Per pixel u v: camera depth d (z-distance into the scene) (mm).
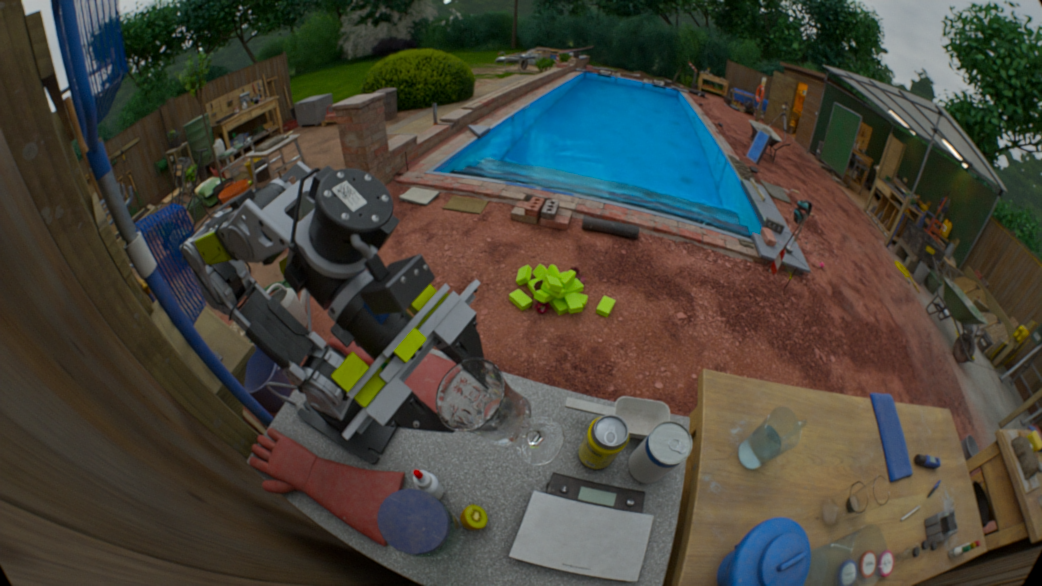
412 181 3174
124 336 232
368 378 263
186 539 135
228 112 4318
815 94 5746
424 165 3477
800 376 1557
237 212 212
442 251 2419
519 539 407
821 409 558
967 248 1913
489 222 2706
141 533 78
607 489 475
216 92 3872
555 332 1887
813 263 2473
